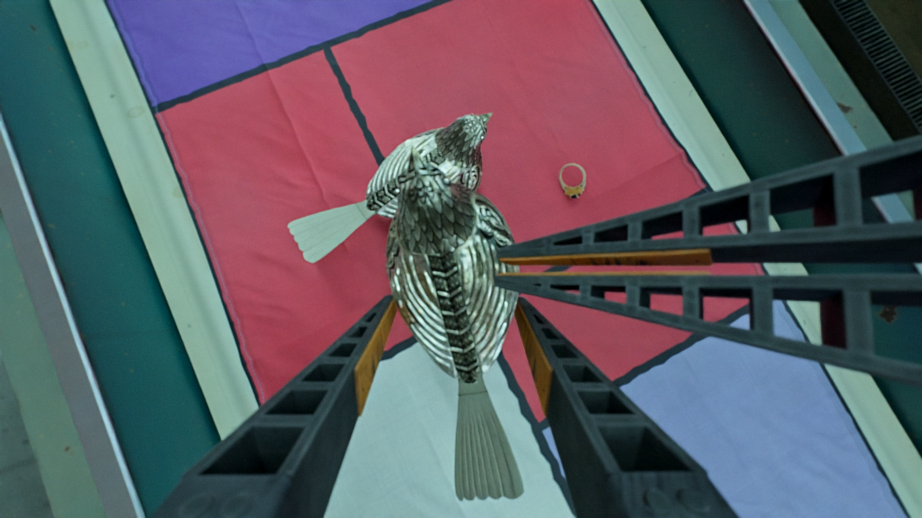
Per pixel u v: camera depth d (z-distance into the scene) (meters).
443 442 0.234
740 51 0.245
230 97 0.261
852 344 0.061
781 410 0.250
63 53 0.259
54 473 0.167
